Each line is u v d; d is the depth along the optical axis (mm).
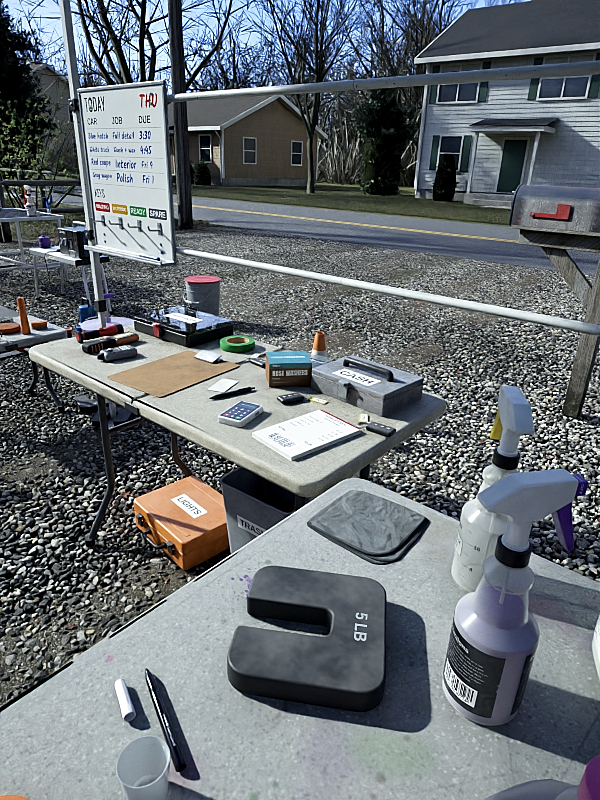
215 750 574
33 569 1870
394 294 1578
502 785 551
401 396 1383
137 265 7277
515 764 570
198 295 4614
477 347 4391
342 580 765
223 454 1207
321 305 5517
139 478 2459
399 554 871
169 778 546
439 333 4739
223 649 693
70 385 3381
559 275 7572
